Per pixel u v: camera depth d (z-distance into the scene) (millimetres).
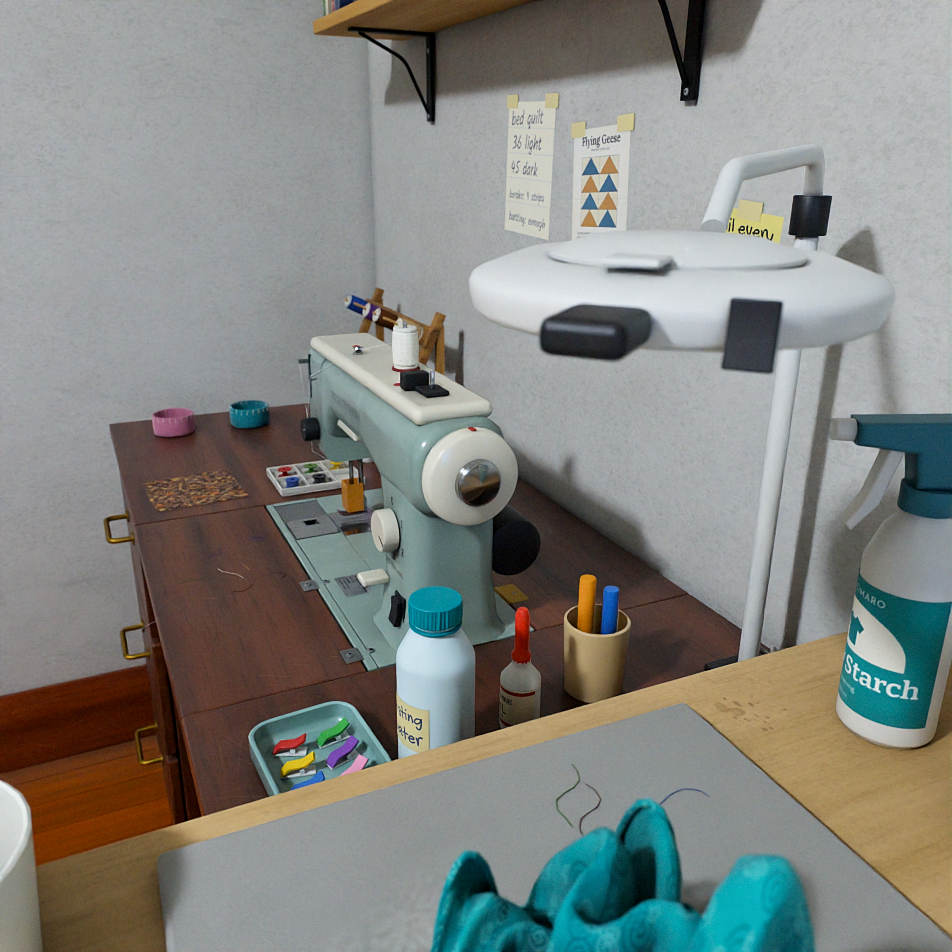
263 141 1657
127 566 1806
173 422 1473
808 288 332
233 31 1579
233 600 944
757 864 264
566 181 1106
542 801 494
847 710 575
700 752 536
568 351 296
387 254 1747
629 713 593
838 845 467
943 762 550
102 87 1522
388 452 824
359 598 949
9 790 409
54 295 1591
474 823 478
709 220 478
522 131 1188
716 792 503
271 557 1045
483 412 794
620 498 1093
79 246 1583
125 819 1692
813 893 436
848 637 572
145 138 1573
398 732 665
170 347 1704
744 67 806
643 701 606
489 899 342
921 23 645
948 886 458
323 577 995
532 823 478
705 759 530
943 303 657
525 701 711
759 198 811
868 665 552
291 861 452
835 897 434
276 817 498
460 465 748
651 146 943
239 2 1569
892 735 556
